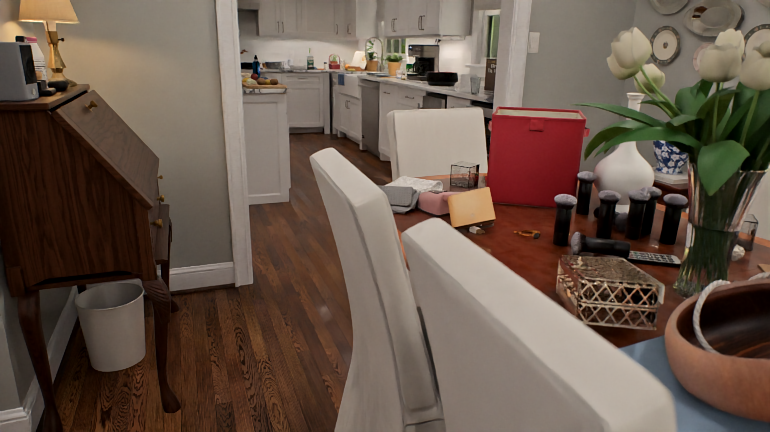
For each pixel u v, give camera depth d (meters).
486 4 4.662
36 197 1.537
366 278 1.055
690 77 2.938
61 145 1.522
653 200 1.411
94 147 1.552
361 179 1.047
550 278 1.150
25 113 1.469
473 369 0.649
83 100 1.859
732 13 2.666
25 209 1.536
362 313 1.247
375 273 1.004
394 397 1.147
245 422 1.800
